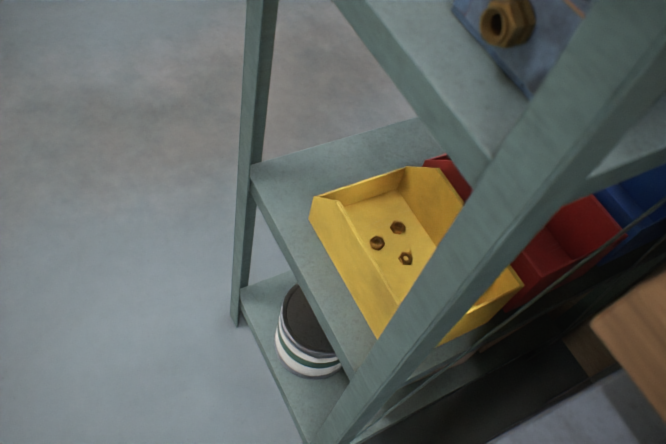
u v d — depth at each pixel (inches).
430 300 16.48
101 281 45.86
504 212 12.40
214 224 50.63
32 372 41.15
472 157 13.17
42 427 39.31
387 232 29.17
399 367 19.92
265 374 44.08
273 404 42.94
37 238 46.91
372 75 65.15
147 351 43.44
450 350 26.34
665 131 14.22
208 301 46.54
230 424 41.61
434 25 14.93
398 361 19.82
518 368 48.19
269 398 43.13
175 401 41.81
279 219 28.62
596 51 9.17
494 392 46.62
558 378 48.34
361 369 23.31
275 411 42.69
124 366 42.53
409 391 40.47
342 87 63.19
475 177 13.31
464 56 14.44
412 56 14.09
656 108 14.67
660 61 8.58
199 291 46.88
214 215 51.15
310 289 26.81
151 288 46.29
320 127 59.30
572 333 45.48
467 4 14.72
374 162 31.83
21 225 47.29
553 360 49.19
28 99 54.57
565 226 29.94
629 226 20.49
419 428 43.91
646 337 10.57
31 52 57.91
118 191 50.74
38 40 58.98
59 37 59.74
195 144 55.17
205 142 55.52
